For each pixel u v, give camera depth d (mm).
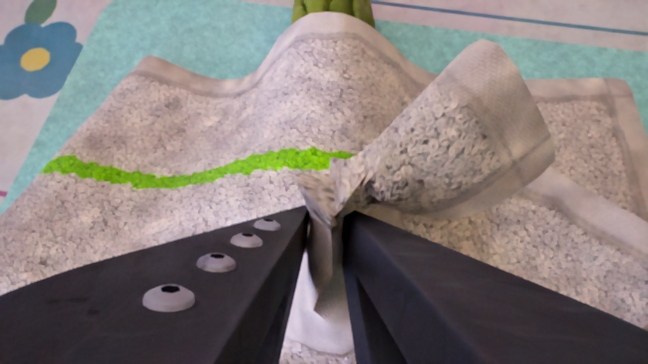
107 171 154
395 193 81
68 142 164
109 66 199
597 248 129
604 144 174
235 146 148
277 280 57
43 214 140
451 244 119
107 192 147
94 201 143
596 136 175
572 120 178
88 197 145
